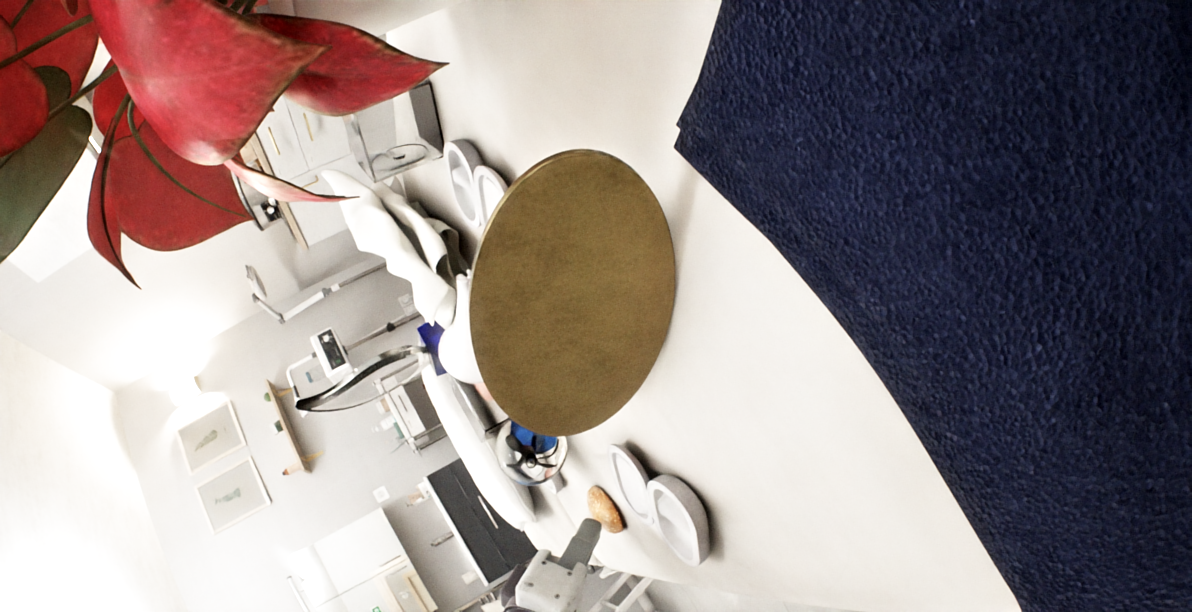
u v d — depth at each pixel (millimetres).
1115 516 68
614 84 198
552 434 314
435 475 2601
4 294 1519
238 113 125
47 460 1735
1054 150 61
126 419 2712
